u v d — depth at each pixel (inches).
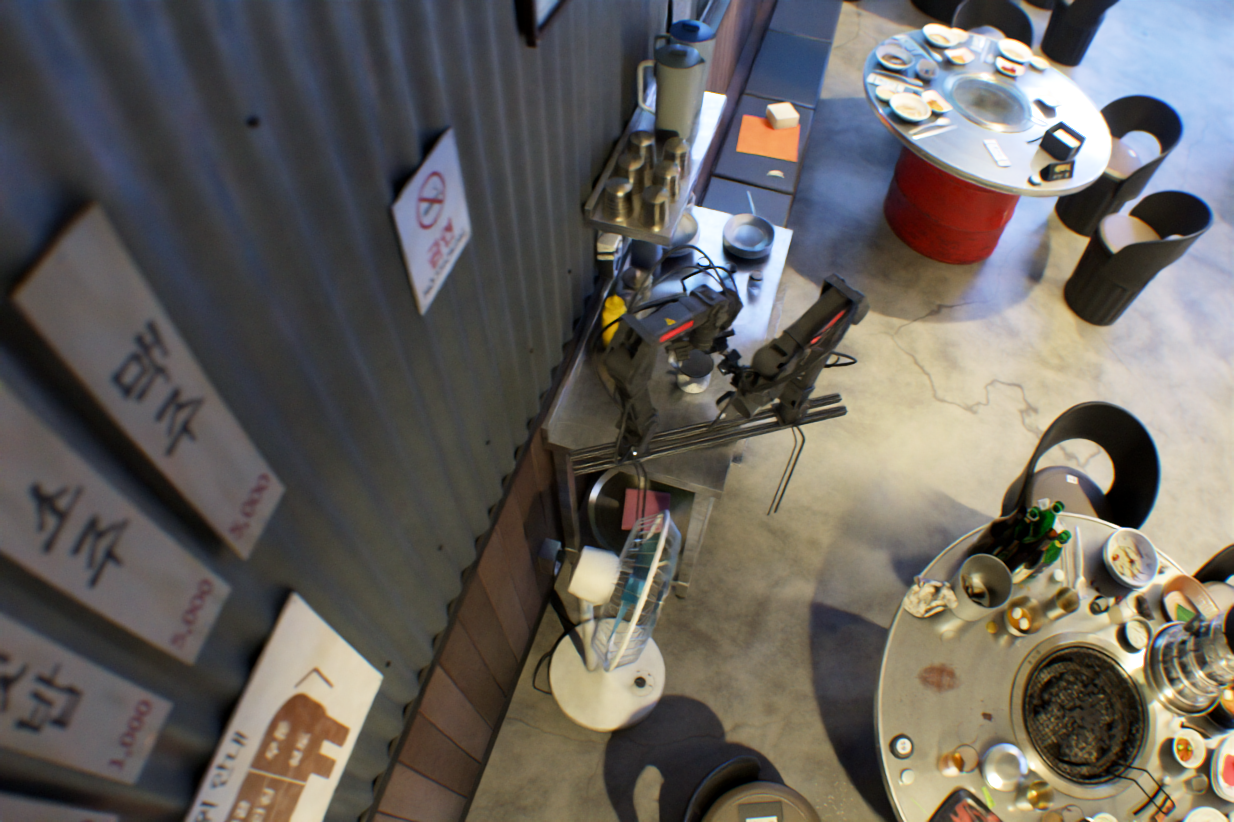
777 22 147.19
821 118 156.55
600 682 92.89
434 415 49.10
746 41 145.50
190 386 24.50
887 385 120.01
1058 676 68.05
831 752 90.11
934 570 74.50
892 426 115.93
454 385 51.23
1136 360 123.81
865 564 103.85
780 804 71.79
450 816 77.38
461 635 65.38
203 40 21.08
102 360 20.22
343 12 27.34
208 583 27.92
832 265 133.57
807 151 150.35
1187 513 107.52
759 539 105.89
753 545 105.40
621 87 68.76
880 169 148.17
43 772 20.67
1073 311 129.15
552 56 50.26
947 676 68.59
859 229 138.65
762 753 90.19
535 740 90.84
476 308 50.18
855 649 97.35
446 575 58.13
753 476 111.16
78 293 18.71
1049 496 90.75
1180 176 153.06
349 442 38.69
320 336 33.30
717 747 90.63
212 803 31.02
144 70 19.08
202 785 30.02
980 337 125.65
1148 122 127.07
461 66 38.27
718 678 95.41
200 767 30.94
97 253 19.01
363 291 35.56
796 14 149.32
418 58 34.35
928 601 72.41
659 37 72.24
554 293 66.56
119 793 24.74
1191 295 132.91
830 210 141.15
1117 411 85.54
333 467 37.41
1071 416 87.14
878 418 116.68
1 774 19.04
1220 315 130.39
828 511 108.22
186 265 24.01
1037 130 114.32
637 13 67.75
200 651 28.89
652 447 75.15
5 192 15.92
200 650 28.90
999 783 60.86
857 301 62.16
